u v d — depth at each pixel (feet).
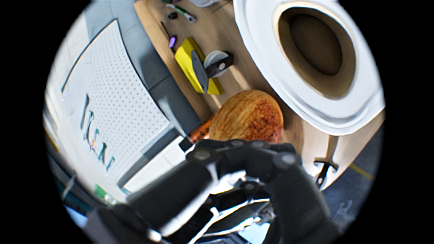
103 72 0.719
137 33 0.838
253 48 0.275
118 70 0.914
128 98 1.158
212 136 0.515
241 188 0.241
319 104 0.189
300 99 0.255
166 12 0.561
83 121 0.574
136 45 0.950
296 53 0.230
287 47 0.208
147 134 1.453
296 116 0.495
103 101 0.891
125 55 0.886
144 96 1.285
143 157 1.540
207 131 1.561
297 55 0.230
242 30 0.243
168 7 0.462
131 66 1.026
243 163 0.177
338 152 0.210
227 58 0.579
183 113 1.702
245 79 0.679
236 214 9.398
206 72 0.560
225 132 0.465
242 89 0.782
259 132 0.432
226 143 0.227
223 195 0.220
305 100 0.238
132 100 1.202
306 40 0.165
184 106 1.677
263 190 0.224
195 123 1.853
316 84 0.186
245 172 0.180
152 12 0.641
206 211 0.172
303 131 0.495
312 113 0.231
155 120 1.466
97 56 0.438
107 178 1.052
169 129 1.661
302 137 0.524
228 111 0.488
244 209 9.568
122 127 1.203
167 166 1.765
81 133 0.529
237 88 0.824
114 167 1.184
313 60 0.207
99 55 0.470
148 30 0.871
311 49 0.177
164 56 1.197
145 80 1.258
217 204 0.192
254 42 0.250
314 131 0.405
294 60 0.216
